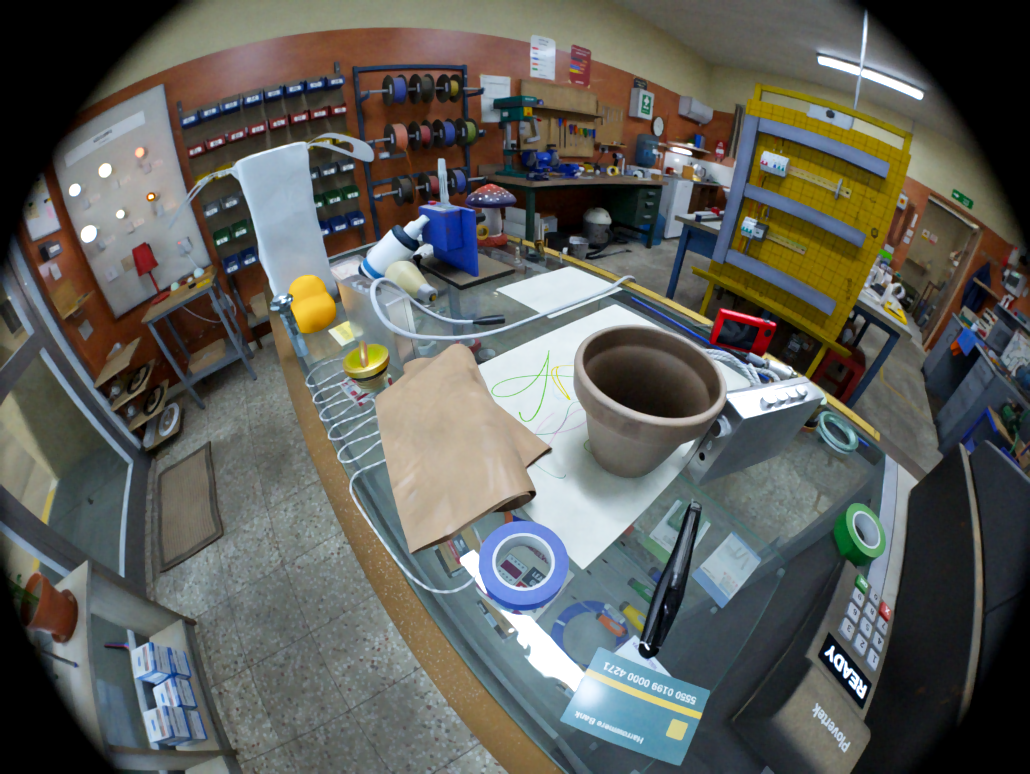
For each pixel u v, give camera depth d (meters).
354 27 1.079
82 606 0.326
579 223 3.497
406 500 0.252
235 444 1.437
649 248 3.559
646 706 0.153
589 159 2.980
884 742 0.068
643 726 0.144
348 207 1.915
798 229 0.978
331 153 1.595
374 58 1.318
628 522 0.249
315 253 0.449
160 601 0.809
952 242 2.459
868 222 0.721
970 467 0.146
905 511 0.226
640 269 3.021
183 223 1.208
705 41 2.138
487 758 0.658
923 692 0.069
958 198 1.287
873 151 0.552
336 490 0.264
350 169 1.631
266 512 1.186
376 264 0.494
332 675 0.791
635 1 1.597
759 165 0.954
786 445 0.278
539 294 0.514
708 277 1.475
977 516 0.110
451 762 0.643
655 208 3.173
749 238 1.176
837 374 1.965
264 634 0.841
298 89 1.092
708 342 0.430
